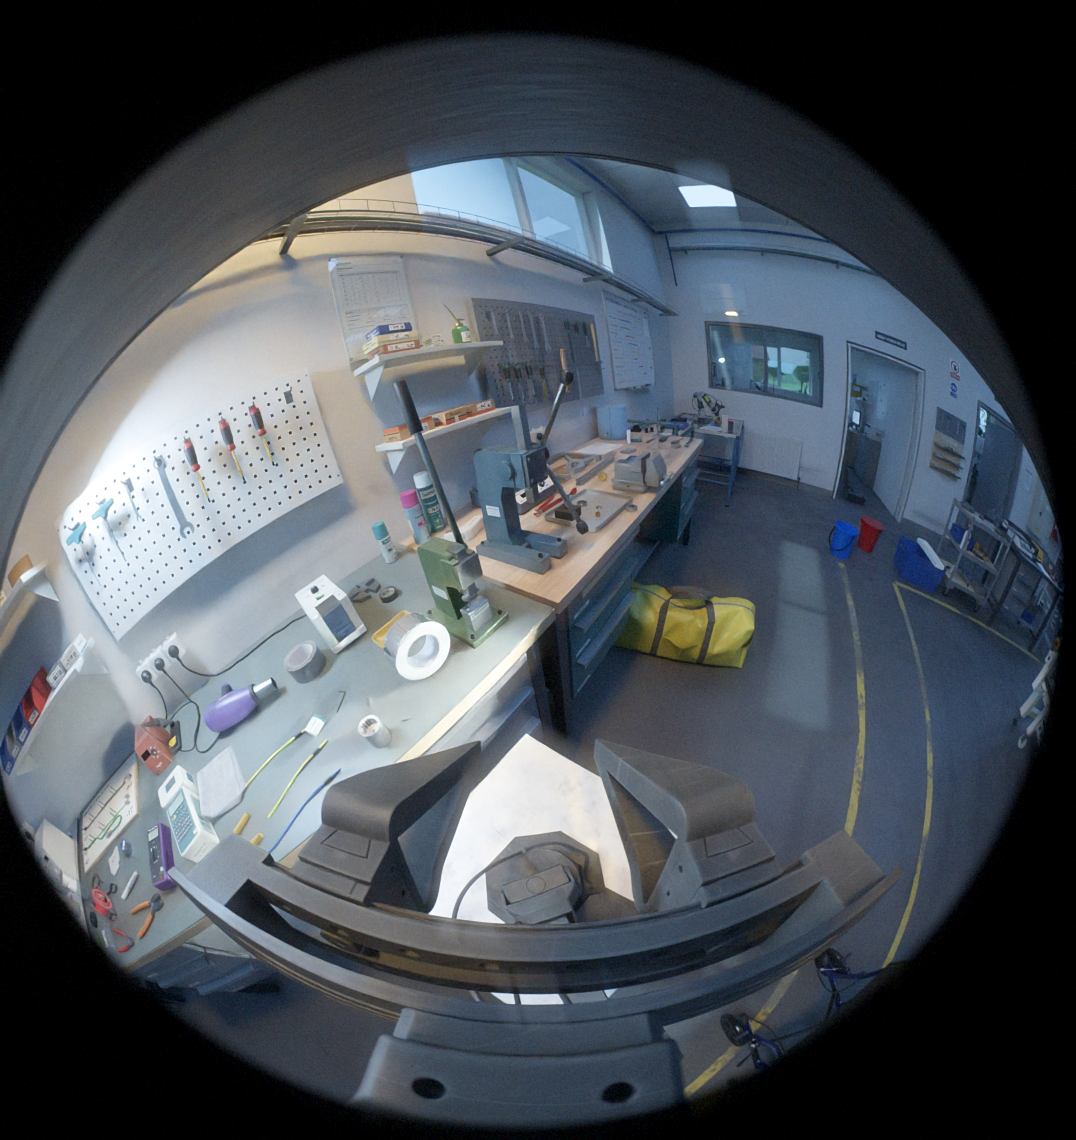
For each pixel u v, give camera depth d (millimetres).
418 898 56
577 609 946
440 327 1028
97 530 325
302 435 781
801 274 1317
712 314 2479
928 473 1308
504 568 927
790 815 714
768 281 1691
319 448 839
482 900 365
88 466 262
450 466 1320
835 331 1489
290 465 784
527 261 1175
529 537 960
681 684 1414
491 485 850
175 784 336
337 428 899
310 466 836
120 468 349
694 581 2010
